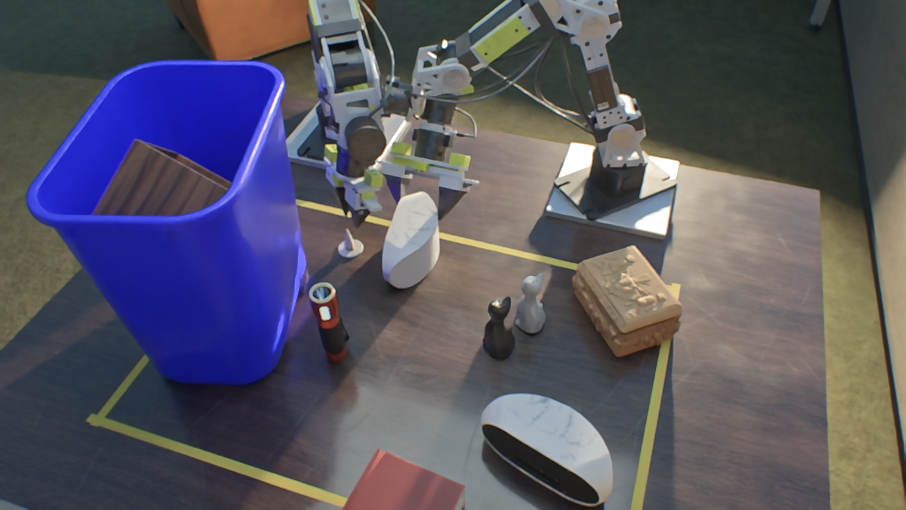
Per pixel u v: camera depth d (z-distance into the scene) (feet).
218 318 3.080
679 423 3.315
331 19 3.633
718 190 4.507
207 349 3.263
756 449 3.209
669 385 3.467
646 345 3.617
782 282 3.930
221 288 2.949
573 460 2.912
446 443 3.273
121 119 3.345
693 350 3.614
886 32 8.973
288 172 3.552
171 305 3.017
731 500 3.041
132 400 3.489
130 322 3.141
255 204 3.033
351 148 3.497
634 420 3.333
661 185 4.424
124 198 2.882
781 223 4.272
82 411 3.451
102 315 3.892
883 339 7.268
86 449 3.302
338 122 3.657
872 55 9.370
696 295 3.879
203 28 9.441
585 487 2.922
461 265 4.092
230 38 9.713
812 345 3.616
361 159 3.543
